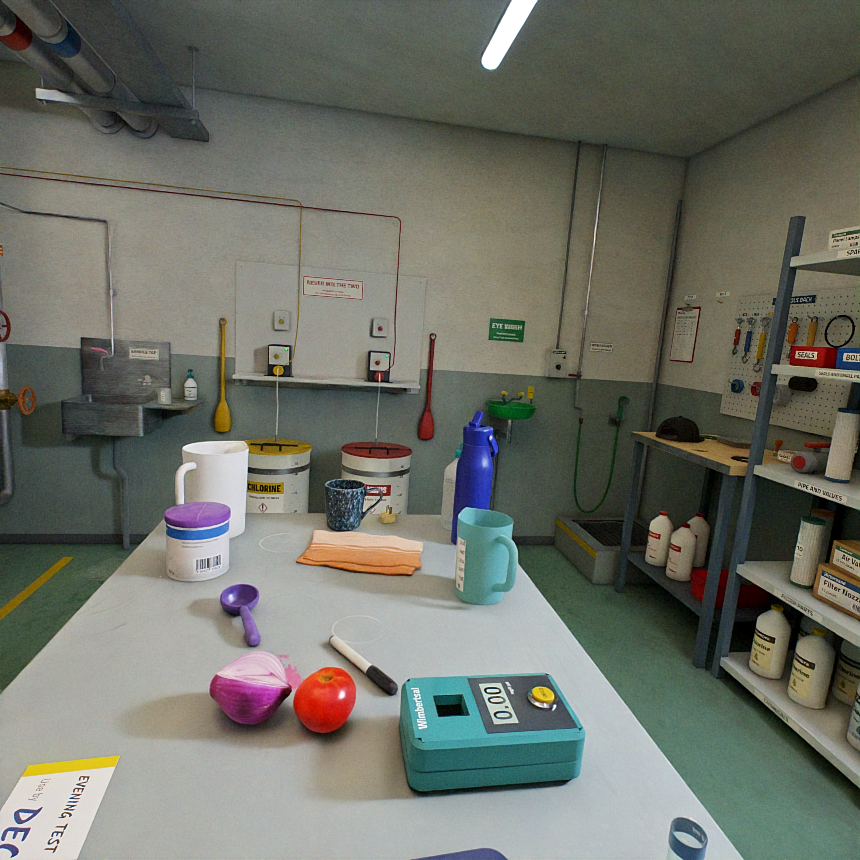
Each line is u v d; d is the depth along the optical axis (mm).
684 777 1689
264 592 850
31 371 2871
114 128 2724
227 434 3098
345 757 533
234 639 718
